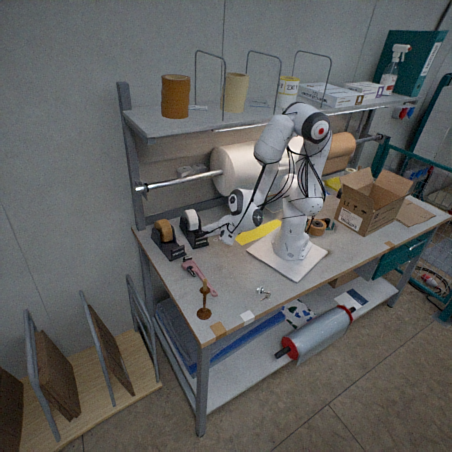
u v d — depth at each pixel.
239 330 1.830
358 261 1.537
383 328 2.304
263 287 1.306
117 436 1.628
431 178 3.545
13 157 1.189
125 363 1.863
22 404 1.659
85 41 1.126
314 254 1.533
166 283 1.322
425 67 1.791
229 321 1.187
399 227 1.816
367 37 1.872
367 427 1.753
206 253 1.498
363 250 1.612
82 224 1.483
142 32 1.207
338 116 2.042
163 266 1.404
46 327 1.681
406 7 1.924
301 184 1.208
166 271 1.380
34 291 1.529
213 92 1.500
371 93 1.746
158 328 1.955
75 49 1.122
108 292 1.791
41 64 1.094
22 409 1.645
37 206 1.328
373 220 1.659
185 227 1.555
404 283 2.308
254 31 1.457
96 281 1.703
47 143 1.225
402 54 1.735
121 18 1.149
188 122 1.202
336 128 2.094
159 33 1.241
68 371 1.699
